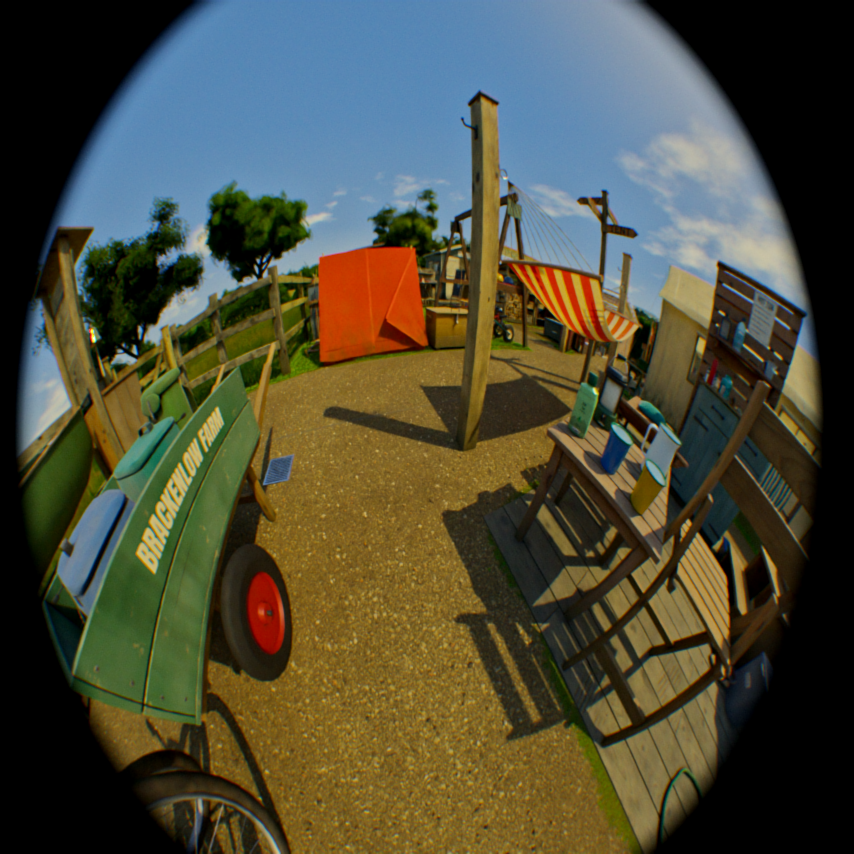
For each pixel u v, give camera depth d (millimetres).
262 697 228
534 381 2031
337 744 207
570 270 652
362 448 1186
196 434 269
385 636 503
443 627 530
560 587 556
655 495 211
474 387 986
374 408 1519
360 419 1409
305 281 2984
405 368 2117
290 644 390
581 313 836
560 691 276
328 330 2182
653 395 1566
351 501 907
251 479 626
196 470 257
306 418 1421
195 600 147
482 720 284
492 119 336
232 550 588
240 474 470
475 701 336
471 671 412
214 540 276
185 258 3059
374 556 720
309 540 733
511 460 1118
